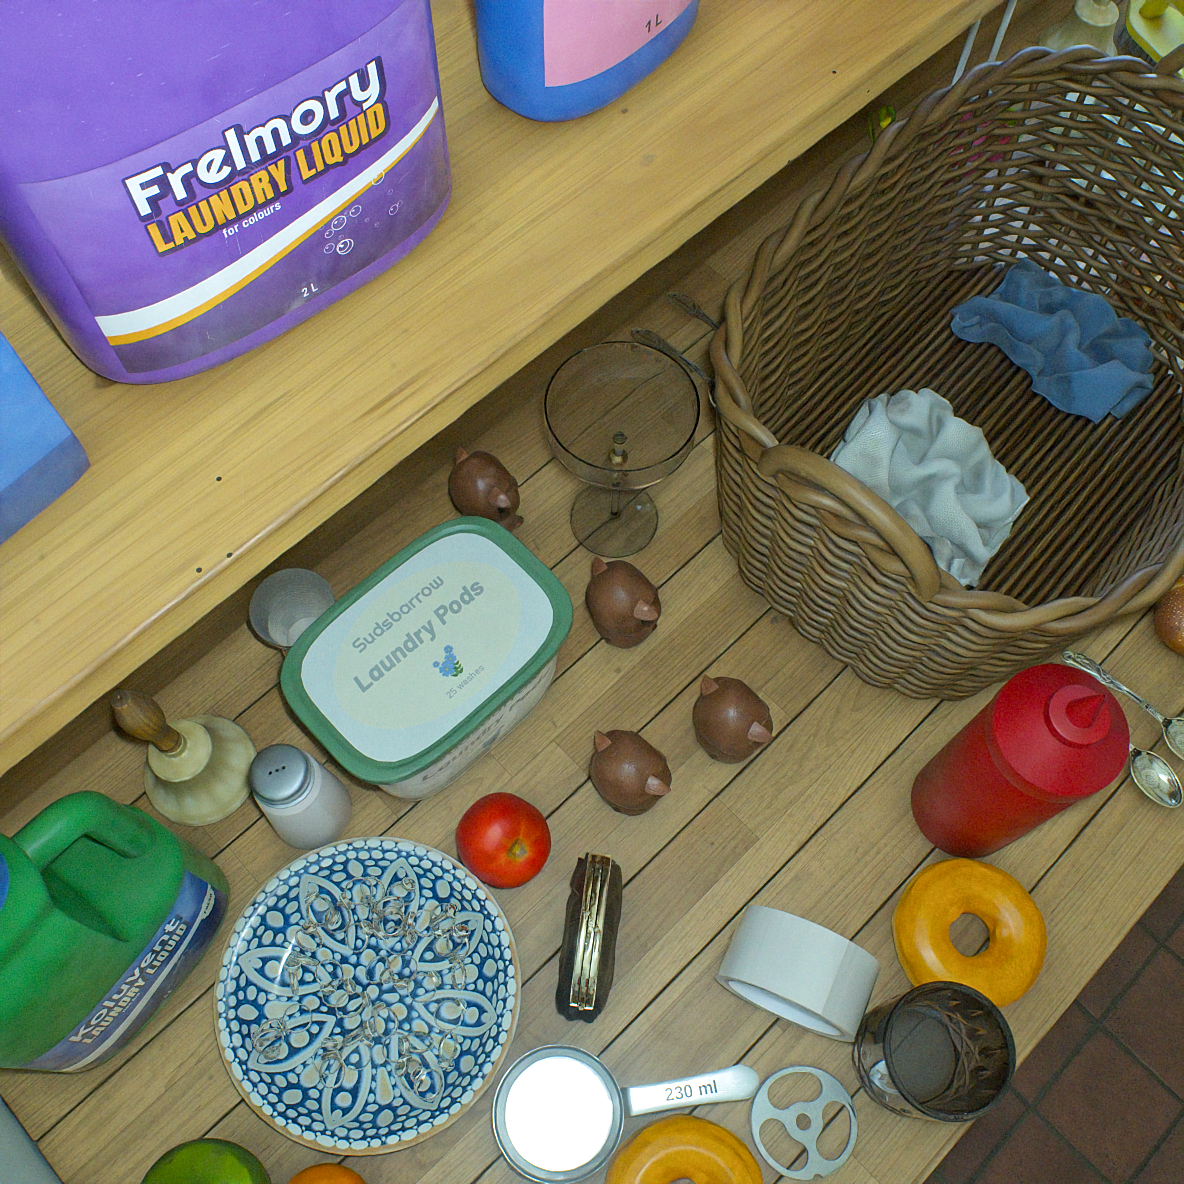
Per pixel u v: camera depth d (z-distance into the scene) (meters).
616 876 0.755
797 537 0.736
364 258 0.428
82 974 0.618
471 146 0.476
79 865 0.667
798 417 0.943
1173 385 0.961
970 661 0.737
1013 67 0.826
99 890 0.660
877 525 0.619
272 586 0.818
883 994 0.769
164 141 0.333
